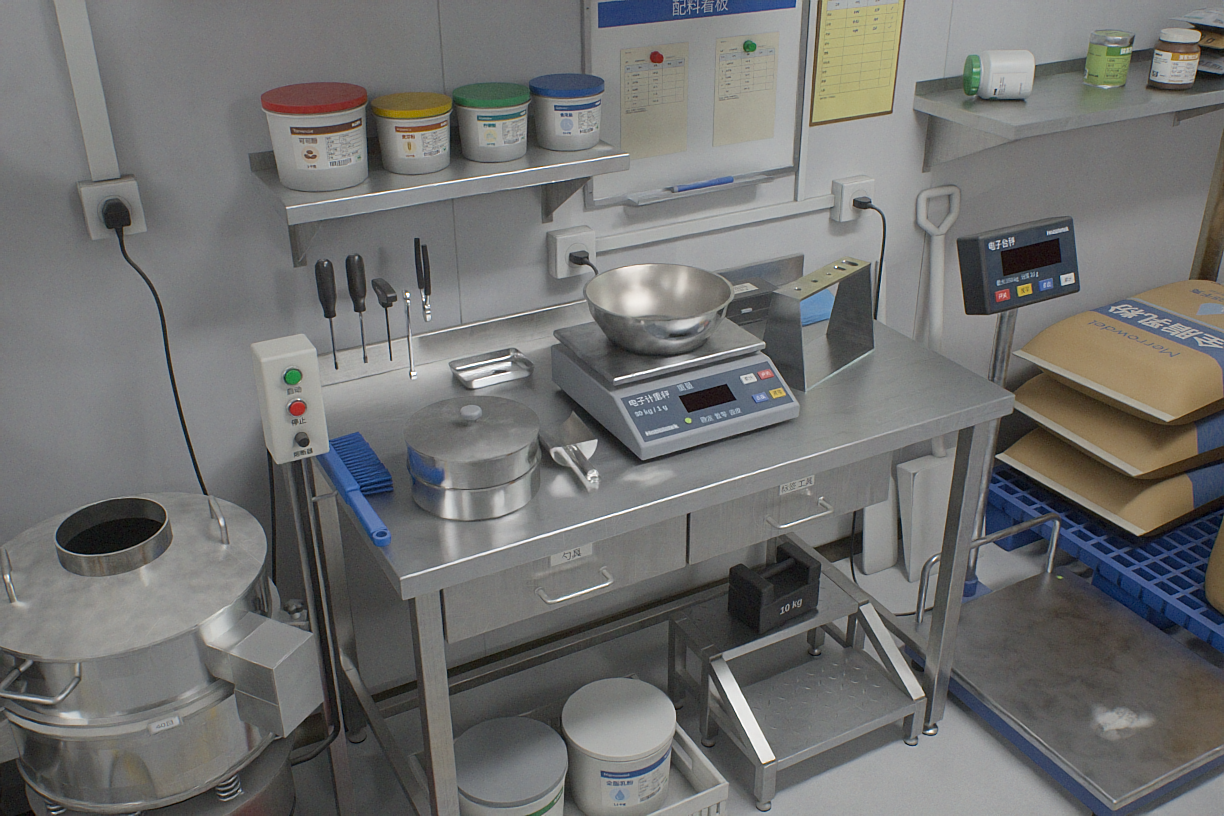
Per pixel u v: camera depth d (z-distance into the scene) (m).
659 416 1.949
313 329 2.168
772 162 2.496
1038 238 2.424
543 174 2.015
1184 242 3.292
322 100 1.845
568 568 1.837
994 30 2.652
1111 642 2.622
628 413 1.940
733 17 2.310
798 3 2.367
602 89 2.073
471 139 2.018
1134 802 2.269
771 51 2.382
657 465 1.924
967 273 2.406
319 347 2.188
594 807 2.277
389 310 2.225
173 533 1.774
